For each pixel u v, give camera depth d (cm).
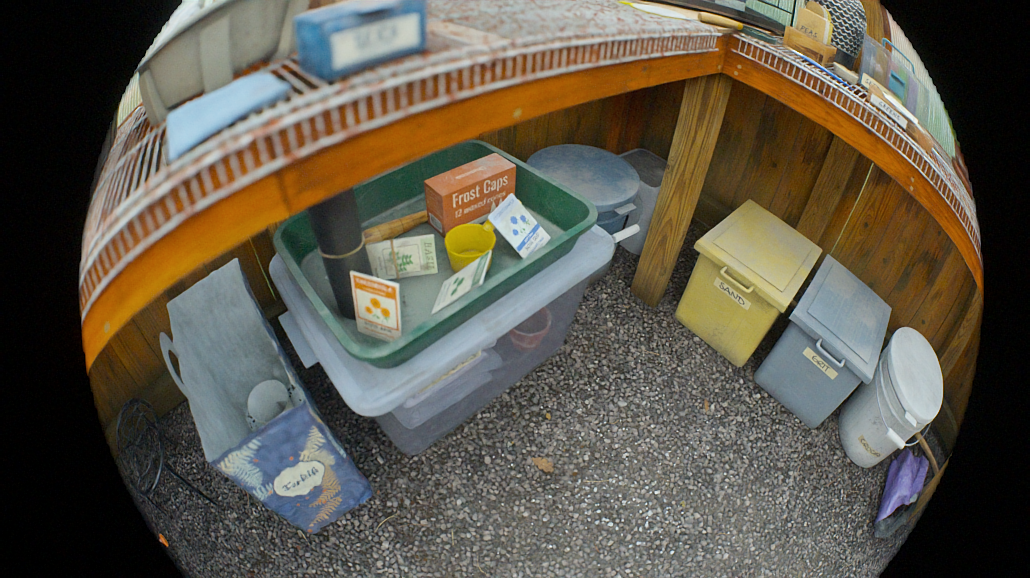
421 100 36.0
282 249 69.8
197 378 61.5
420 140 38.7
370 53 31.0
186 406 88.1
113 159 29.0
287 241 74.7
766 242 103.4
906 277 96.3
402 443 91.2
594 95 51.5
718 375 108.7
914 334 80.8
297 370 101.7
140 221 21.7
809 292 92.4
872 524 72.3
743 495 85.7
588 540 79.5
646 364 110.9
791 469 89.0
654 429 97.8
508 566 74.7
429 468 88.6
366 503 81.1
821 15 54.6
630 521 82.5
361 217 86.6
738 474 89.5
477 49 37.0
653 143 156.8
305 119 28.7
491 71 39.1
